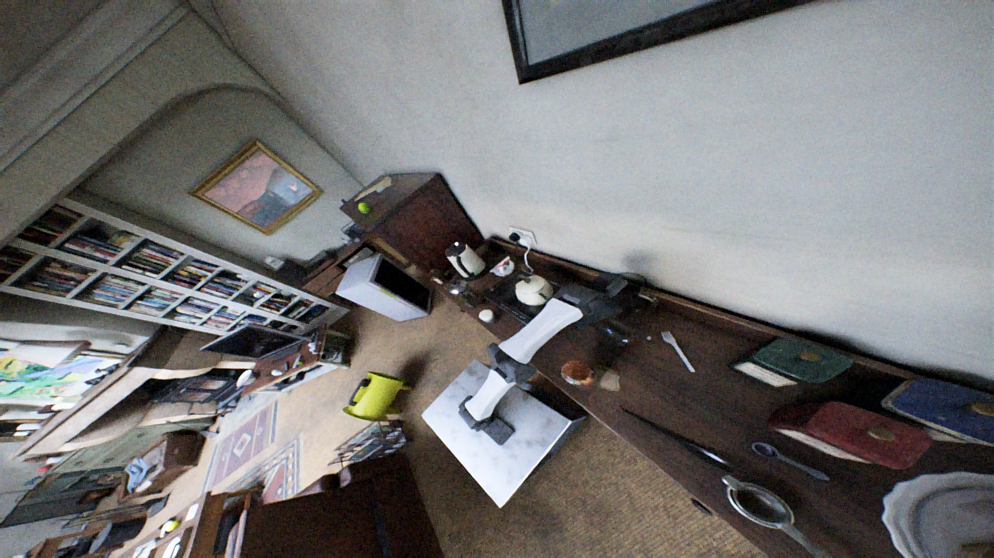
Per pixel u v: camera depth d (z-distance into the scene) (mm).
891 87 200
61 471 2649
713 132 300
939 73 183
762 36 220
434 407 808
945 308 298
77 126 1349
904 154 223
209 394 3026
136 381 2080
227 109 1834
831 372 384
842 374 448
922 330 334
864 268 317
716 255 449
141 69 1322
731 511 416
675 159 355
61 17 1054
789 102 242
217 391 2913
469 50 424
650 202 445
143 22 1221
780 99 244
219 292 2430
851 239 301
